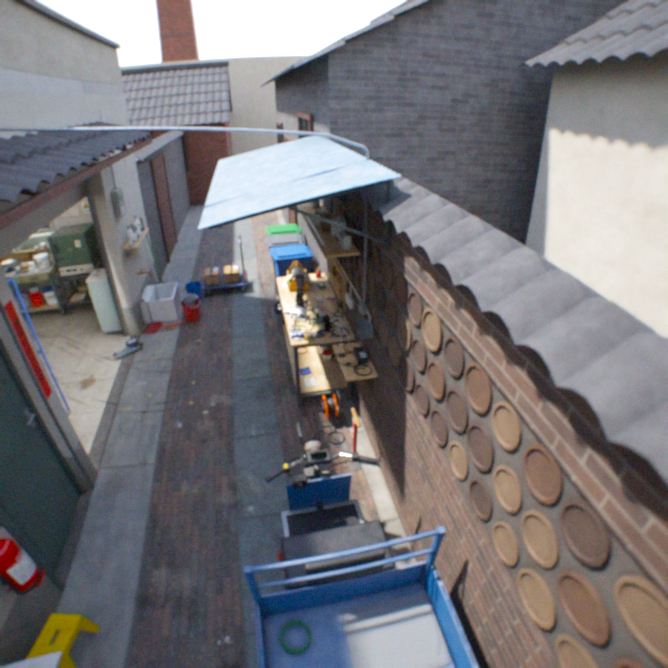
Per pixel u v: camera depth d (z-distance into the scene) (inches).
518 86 154.92
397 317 104.03
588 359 39.23
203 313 230.50
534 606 51.69
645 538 33.24
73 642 84.13
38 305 226.02
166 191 309.10
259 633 63.77
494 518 63.34
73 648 83.11
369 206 113.92
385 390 119.46
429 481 90.55
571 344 40.61
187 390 171.26
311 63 169.83
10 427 90.55
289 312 143.39
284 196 90.89
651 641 33.93
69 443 113.10
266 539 111.36
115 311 204.62
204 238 346.11
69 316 229.53
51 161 87.90
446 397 78.56
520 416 54.92
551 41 147.35
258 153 161.77
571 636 44.69
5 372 91.97
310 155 132.18
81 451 121.07
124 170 201.93
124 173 201.76
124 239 196.47
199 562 104.00
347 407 161.92
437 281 76.70
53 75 121.57
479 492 68.05
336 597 76.03
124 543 107.55
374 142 157.03
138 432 148.51
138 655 82.31
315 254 222.11
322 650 68.91
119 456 137.43
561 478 45.81
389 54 140.40
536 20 142.17
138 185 229.48
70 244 213.74
